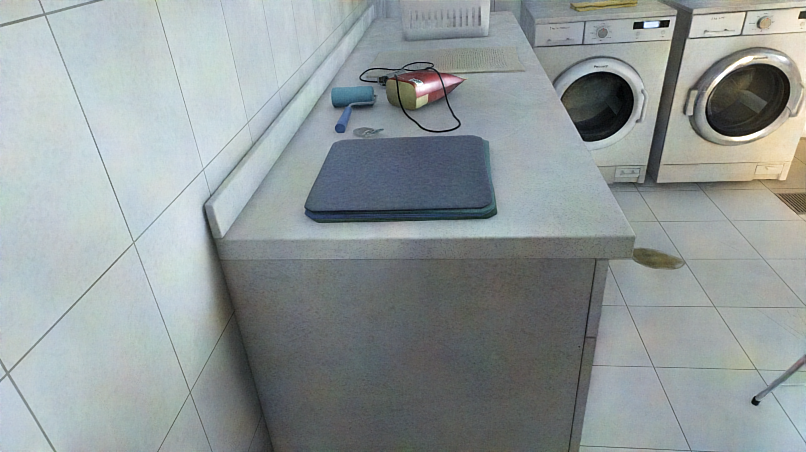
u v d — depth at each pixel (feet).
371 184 2.919
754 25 7.586
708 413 5.051
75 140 1.736
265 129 3.446
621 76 7.974
